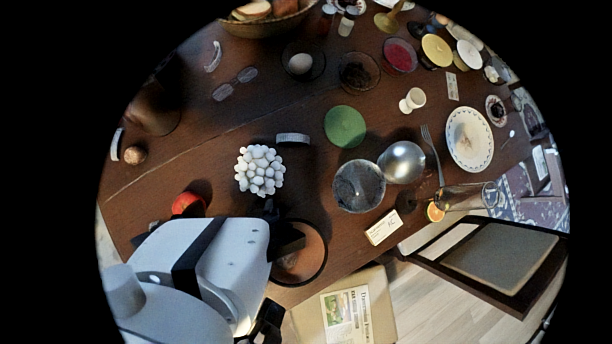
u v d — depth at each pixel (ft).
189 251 0.373
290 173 1.547
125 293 0.213
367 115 1.665
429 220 1.774
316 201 1.607
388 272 4.595
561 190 4.128
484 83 1.967
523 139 2.158
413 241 2.893
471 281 2.037
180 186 1.368
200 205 0.773
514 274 1.801
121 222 1.273
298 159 1.555
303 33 1.495
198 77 1.338
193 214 0.714
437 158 1.789
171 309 0.264
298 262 1.512
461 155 1.899
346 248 1.690
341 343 2.708
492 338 5.656
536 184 5.176
